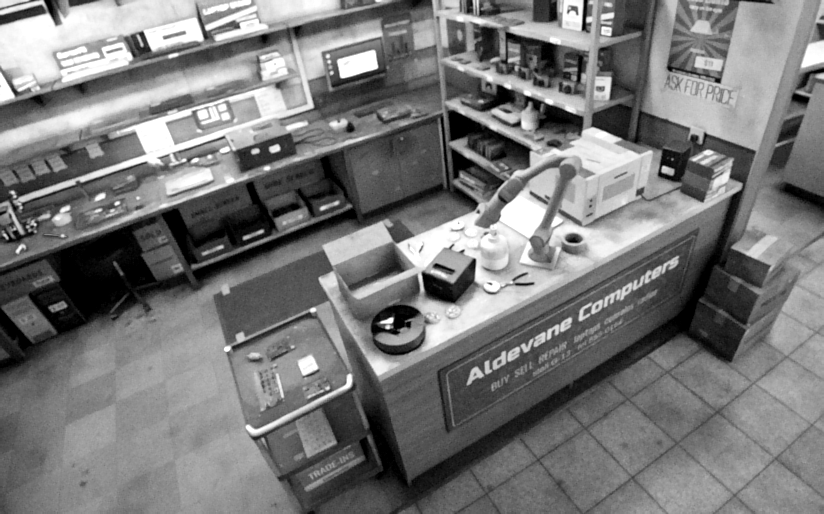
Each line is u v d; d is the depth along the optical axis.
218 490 2.275
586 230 2.086
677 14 2.191
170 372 2.939
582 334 2.205
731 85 2.098
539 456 2.219
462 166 4.625
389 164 3.883
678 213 2.100
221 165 3.573
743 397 2.310
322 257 3.711
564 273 1.882
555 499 2.051
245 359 1.927
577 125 3.092
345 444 1.895
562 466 2.166
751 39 1.943
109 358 3.104
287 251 3.843
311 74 3.875
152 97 3.389
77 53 2.995
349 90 4.102
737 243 2.298
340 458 2.062
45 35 2.903
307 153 3.537
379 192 3.971
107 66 2.996
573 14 2.457
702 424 2.230
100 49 3.044
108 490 2.334
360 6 3.571
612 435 2.253
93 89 3.182
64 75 3.022
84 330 3.367
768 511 1.881
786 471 1.996
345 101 4.109
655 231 2.027
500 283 1.872
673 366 2.514
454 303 1.826
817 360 2.411
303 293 3.391
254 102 3.764
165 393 2.807
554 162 1.688
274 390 1.779
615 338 2.424
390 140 3.776
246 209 3.930
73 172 3.368
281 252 3.842
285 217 3.769
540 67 2.774
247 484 2.284
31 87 2.822
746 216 2.372
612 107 2.773
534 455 2.226
